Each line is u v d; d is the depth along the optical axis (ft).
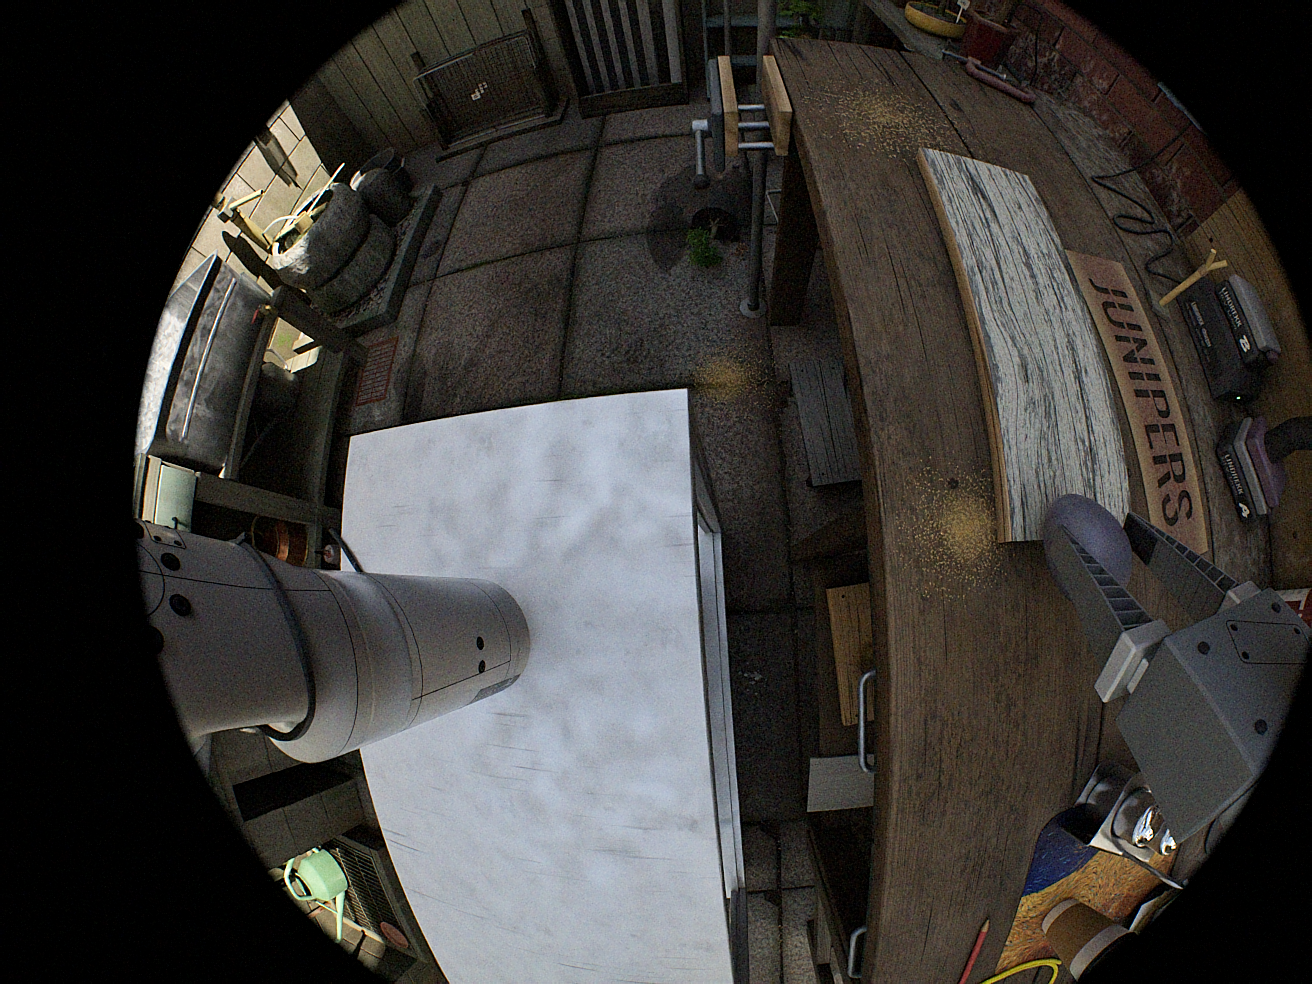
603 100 4.600
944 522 0.959
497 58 3.722
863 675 1.247
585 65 4.109
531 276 4.311
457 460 1.093
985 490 0.971
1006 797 0.828
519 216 4.509
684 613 1.020
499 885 0.864
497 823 0.910
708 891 0.878
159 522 1.355
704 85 5.024
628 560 1.043
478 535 1.056
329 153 3.622
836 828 2.716
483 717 0.970
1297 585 0.734
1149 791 0.666
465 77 3.668
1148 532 0.624
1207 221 0.943
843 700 2.797
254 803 1.828
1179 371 1.044
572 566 1.041
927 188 1.139
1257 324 0.730
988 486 0.973
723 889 0.891
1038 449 0.923
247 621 0.271
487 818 0.911
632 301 4.208
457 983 0.734
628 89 4.480
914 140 1.205
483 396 4.053
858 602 2.913
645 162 4.630
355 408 4.084
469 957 0.779
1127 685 0.431
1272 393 0.850
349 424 4.049
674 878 0.887
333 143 3.611
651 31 3.638
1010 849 0.793
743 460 3.901
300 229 2.772
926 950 0.731
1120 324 1.068
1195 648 0.325
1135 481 0.971
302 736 0.299
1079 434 0.930
